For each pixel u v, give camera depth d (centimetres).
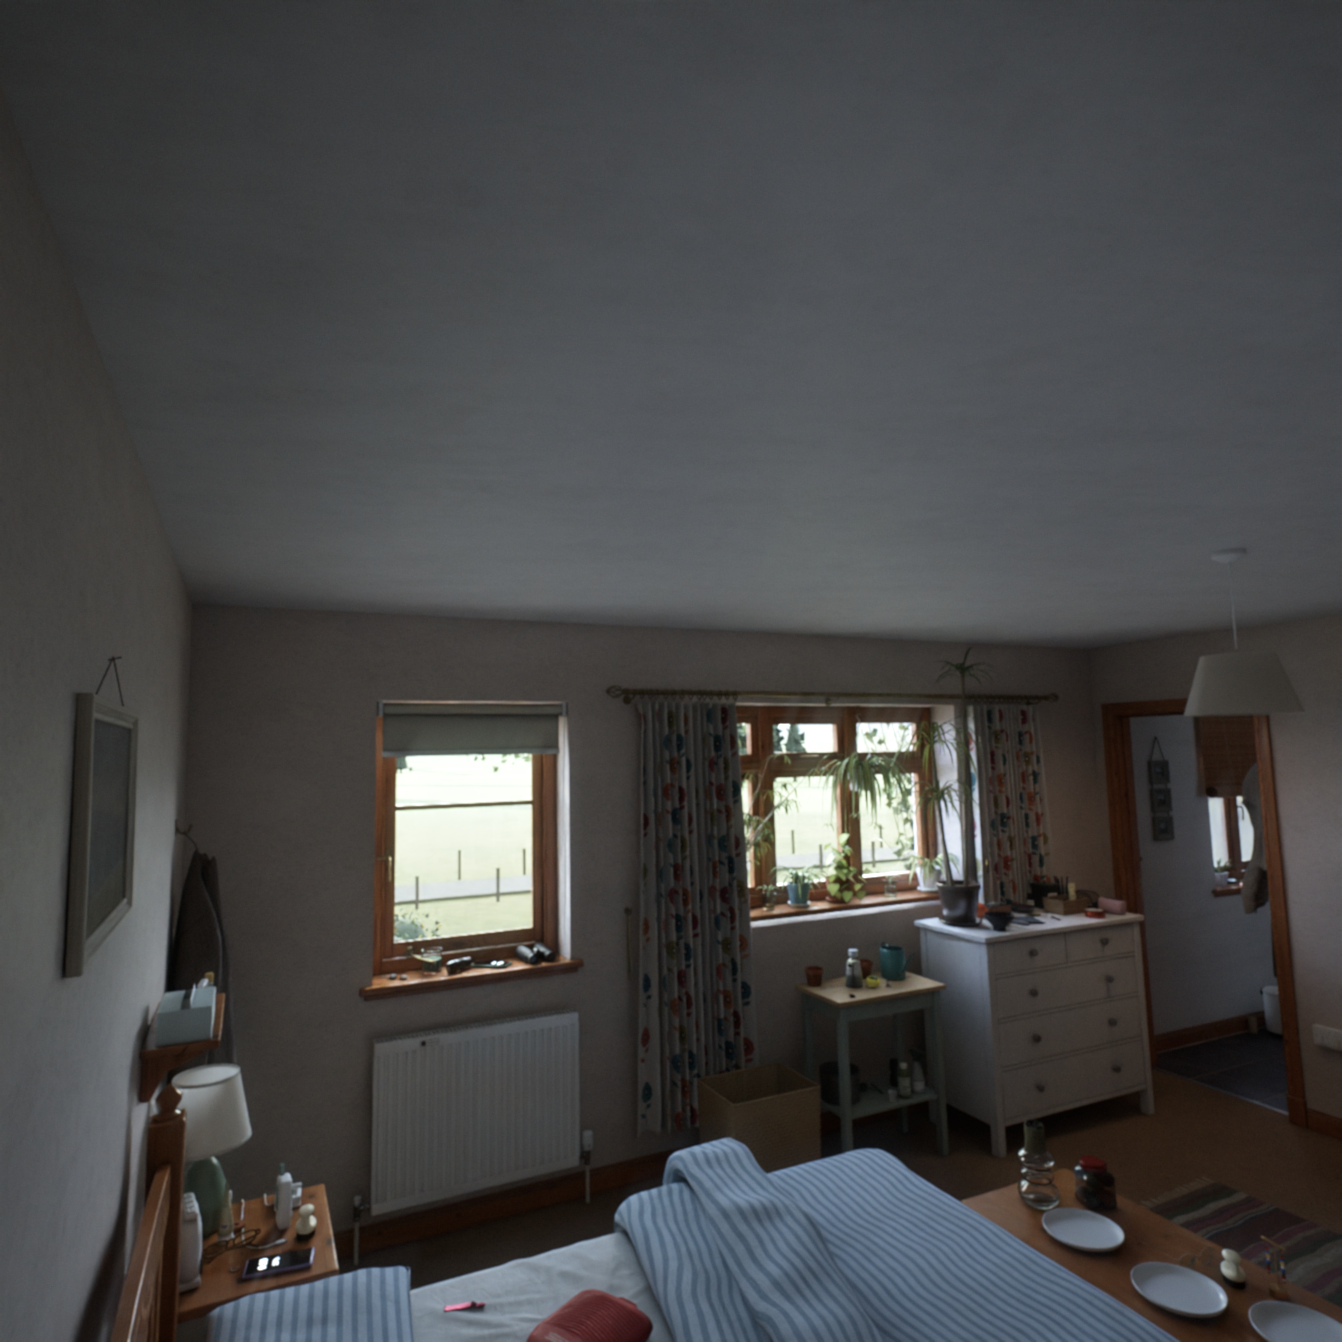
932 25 70.8
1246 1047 522.0
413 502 197.8
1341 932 402.7
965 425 157.5
